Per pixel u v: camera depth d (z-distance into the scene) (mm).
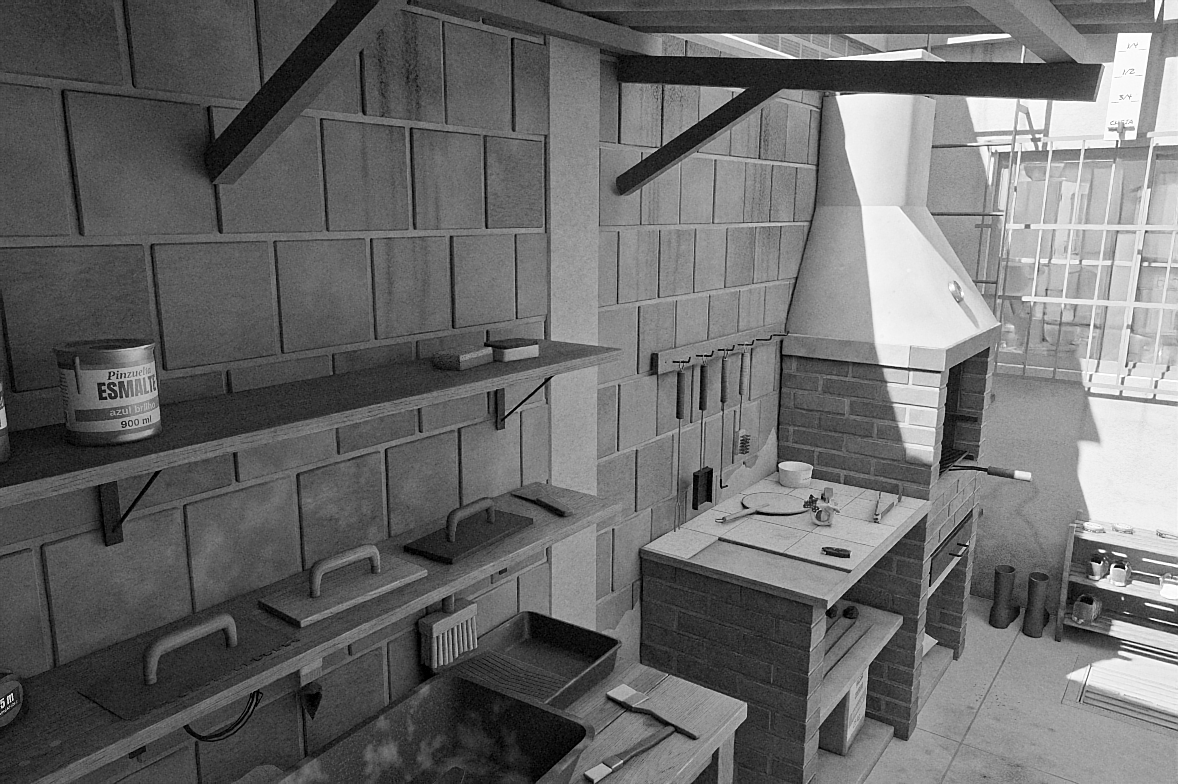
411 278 1665
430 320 1719
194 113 1282
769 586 2254
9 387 1141
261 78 1366
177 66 1256
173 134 1261
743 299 2833
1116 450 3811
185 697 1143
